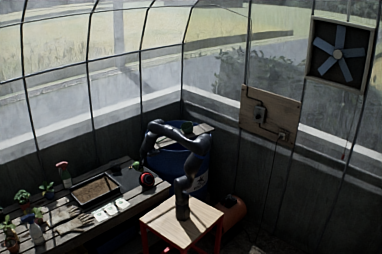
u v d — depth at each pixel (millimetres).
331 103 2179
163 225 1900
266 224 2794
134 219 2416
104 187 2091
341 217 2160
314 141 2165
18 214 1790
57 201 1963
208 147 1527
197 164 1650
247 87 2346
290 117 2149
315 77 1903
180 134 1585
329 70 1842
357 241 2090
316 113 2359
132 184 2198
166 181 2483
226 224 2466
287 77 2458
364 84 1634
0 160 1877
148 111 2828
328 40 1778
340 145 2011
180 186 1807
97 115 2414
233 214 2539
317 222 2349
